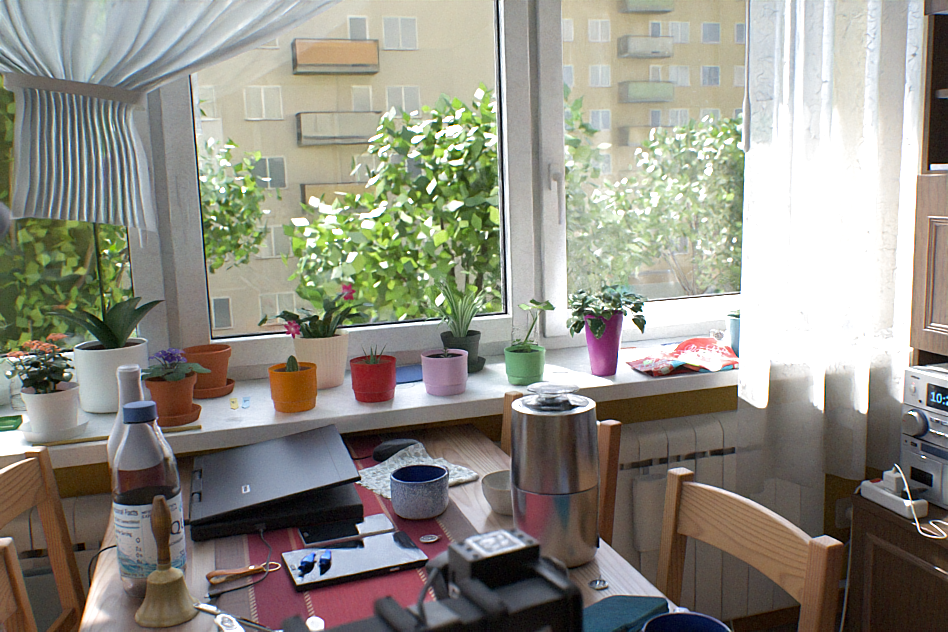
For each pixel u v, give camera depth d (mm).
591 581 1223
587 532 1263
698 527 1318
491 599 524
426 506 1448
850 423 2358
